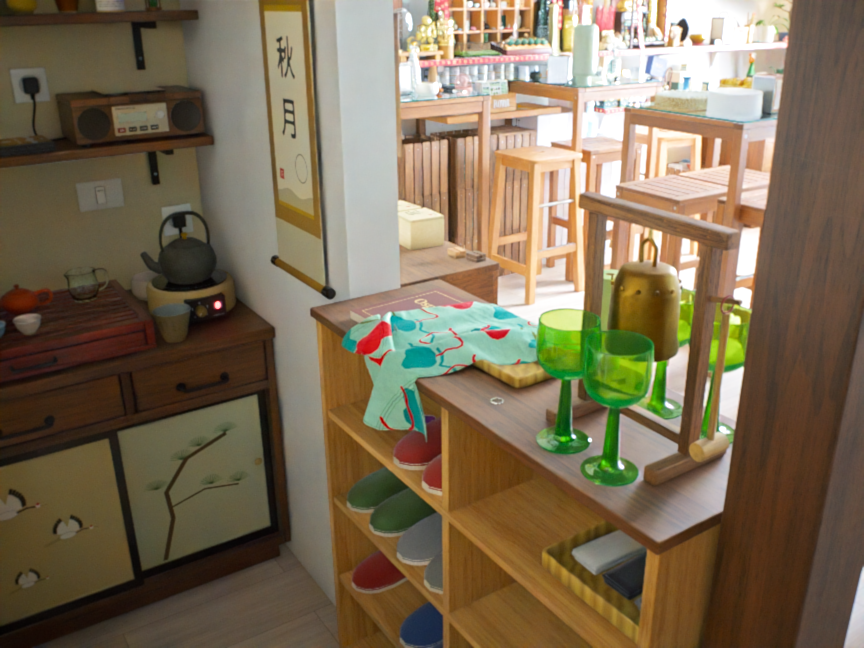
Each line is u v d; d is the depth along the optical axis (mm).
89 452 1932
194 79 2225
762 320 855
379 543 1623
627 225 3684
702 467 1067
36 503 1898
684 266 3911
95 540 2008
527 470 1433
